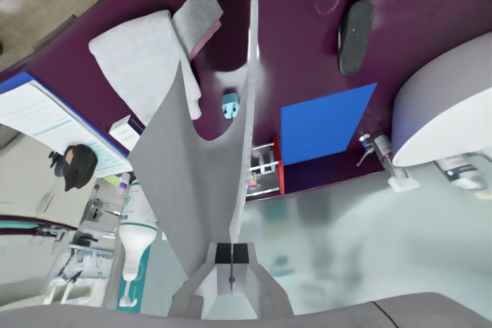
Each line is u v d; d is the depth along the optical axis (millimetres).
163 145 57
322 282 422
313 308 398
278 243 511
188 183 91
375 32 254
